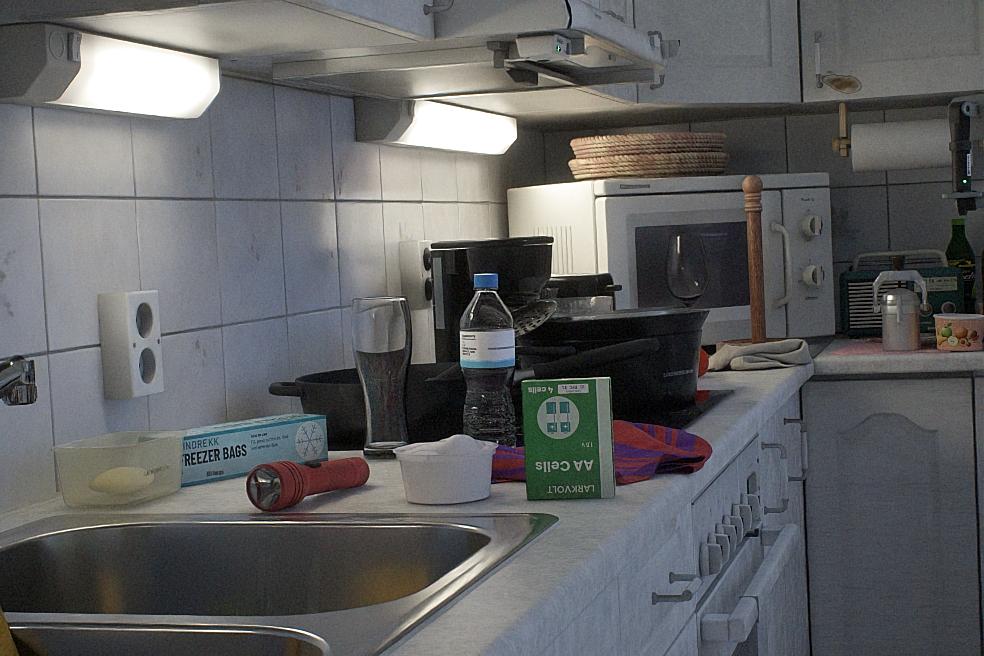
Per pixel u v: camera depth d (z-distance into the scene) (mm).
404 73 2122
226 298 2116
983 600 2944
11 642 1114
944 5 3144
